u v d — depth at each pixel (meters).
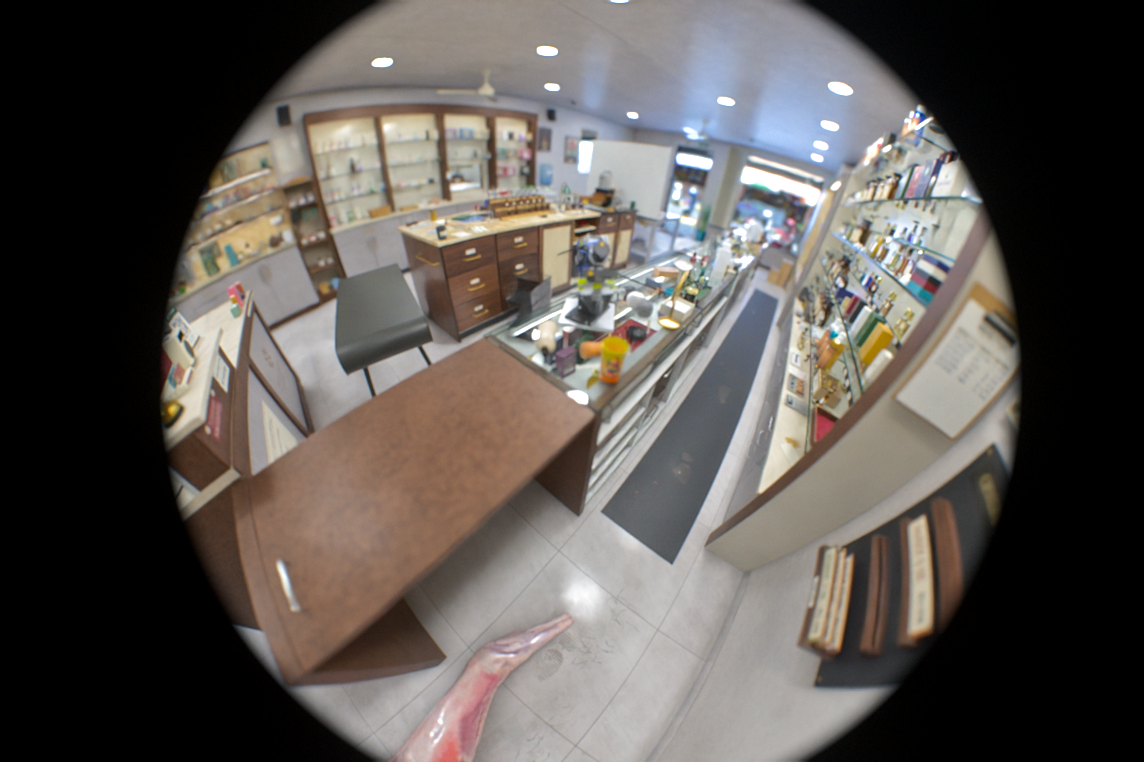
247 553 0.326
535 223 2.303
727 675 0.694
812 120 1.965
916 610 0.251
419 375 0.811
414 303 1.380
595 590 1.108
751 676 0.591
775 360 2.558
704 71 1.723
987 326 0.257
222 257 1.576
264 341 1.187
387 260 3.113
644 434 1.818
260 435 0.689
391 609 0.762
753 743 0.356
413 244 2.025
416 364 2.088
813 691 0.358
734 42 1.091
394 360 2.095
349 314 1.258
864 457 0.578
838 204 2.111
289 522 0.414
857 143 1.947
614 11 1.010
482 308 2.340
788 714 0.359
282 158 1.659
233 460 0.421
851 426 0.579
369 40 0.967
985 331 0.264
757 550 1.037
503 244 2.170
